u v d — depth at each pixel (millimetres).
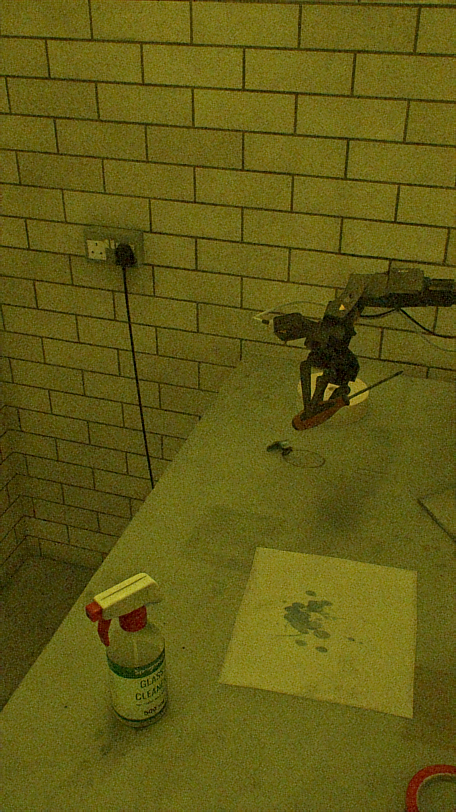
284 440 1546
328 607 1182
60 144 1889
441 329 1815
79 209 1960
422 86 1574
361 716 1018
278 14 1593
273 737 991
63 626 1149
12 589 2539
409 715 1019
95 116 1825
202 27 1652
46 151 1910
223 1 1614
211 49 1668
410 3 1509
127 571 1248
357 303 1222
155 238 1933
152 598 940
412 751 975
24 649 2327
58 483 2469
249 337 1988
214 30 1647
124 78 1759
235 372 1815
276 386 1759
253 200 1805
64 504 2508
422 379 1788
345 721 1012
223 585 1222
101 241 1937
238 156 1765
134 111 1789
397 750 976
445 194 1664
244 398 1713
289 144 1715
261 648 1113
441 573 1246
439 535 1324
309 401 1161
